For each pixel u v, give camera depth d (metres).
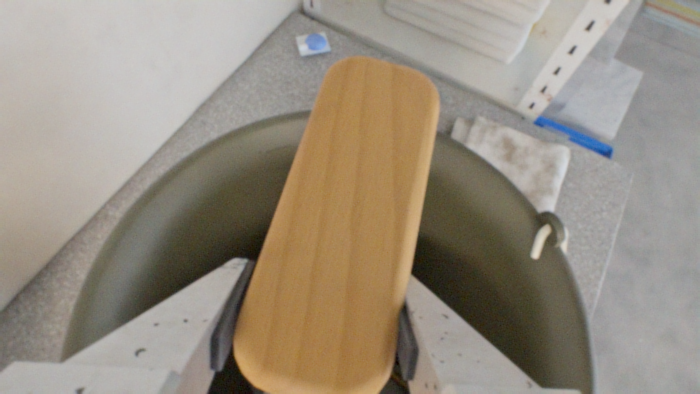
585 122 1.441
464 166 0.289
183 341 0.064
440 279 0.392
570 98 1.426
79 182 0.454
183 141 0.550
